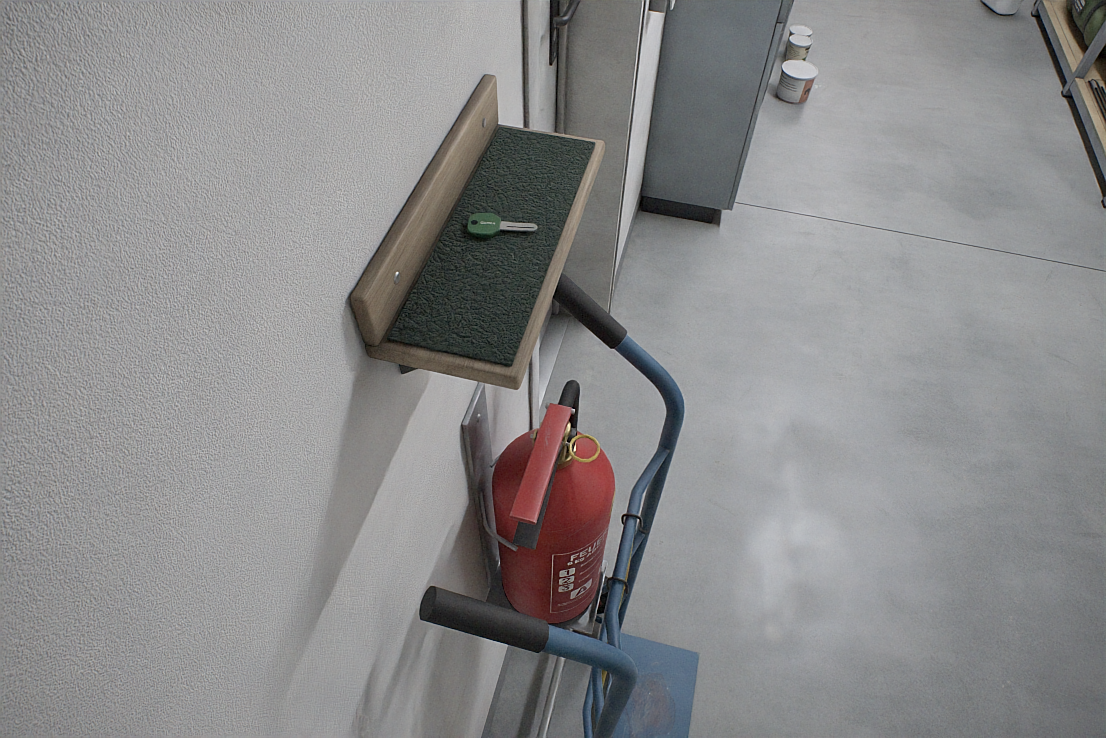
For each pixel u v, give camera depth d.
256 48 0.281
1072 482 1.924
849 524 1.844
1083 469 1.949
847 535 1.824
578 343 2.214
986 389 2.120
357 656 0.563
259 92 0.289
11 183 0.190
